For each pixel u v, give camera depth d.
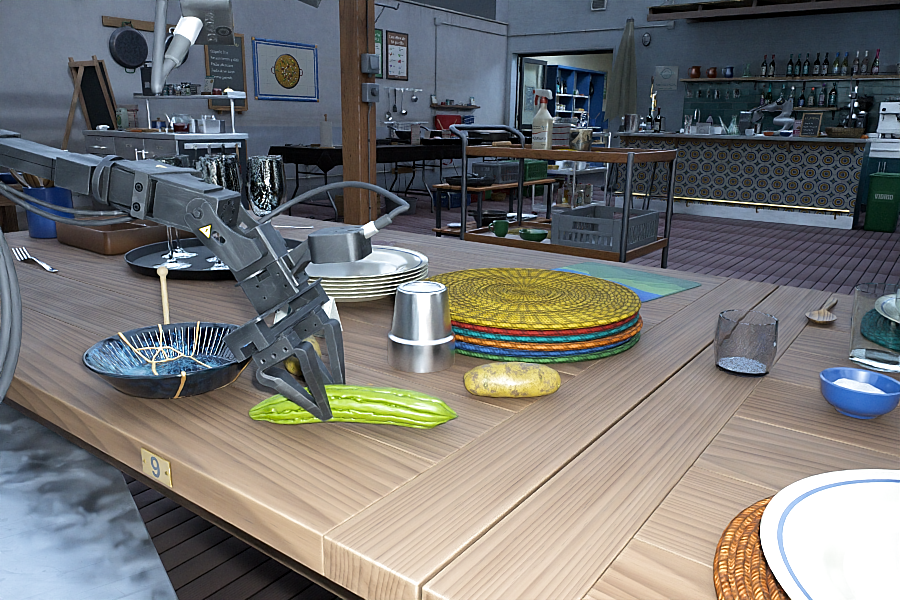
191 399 0.699
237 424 0.644
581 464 0.580
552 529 0.487
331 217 7.285
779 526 0.445
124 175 0.606
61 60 6.058
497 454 0.595
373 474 0.558
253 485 0.538
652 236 2.868
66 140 5.852
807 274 4.904
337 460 0.580
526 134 10.005
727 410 0.695
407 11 9.544
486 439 0.623
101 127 5.477
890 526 0.470
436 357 0.783
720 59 9.718
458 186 5.628
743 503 0.525
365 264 1.180
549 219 6.504
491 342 0.822
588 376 0.782
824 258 5.510
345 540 0.470
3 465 0.816
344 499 0.521
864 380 0.715
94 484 0.778
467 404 0.699
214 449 0.595
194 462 0.572
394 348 0.790
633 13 10.311
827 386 0.685
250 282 0.612
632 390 0.743
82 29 6.157
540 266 1.369
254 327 0.555
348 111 2.993
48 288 1.130
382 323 0.970
